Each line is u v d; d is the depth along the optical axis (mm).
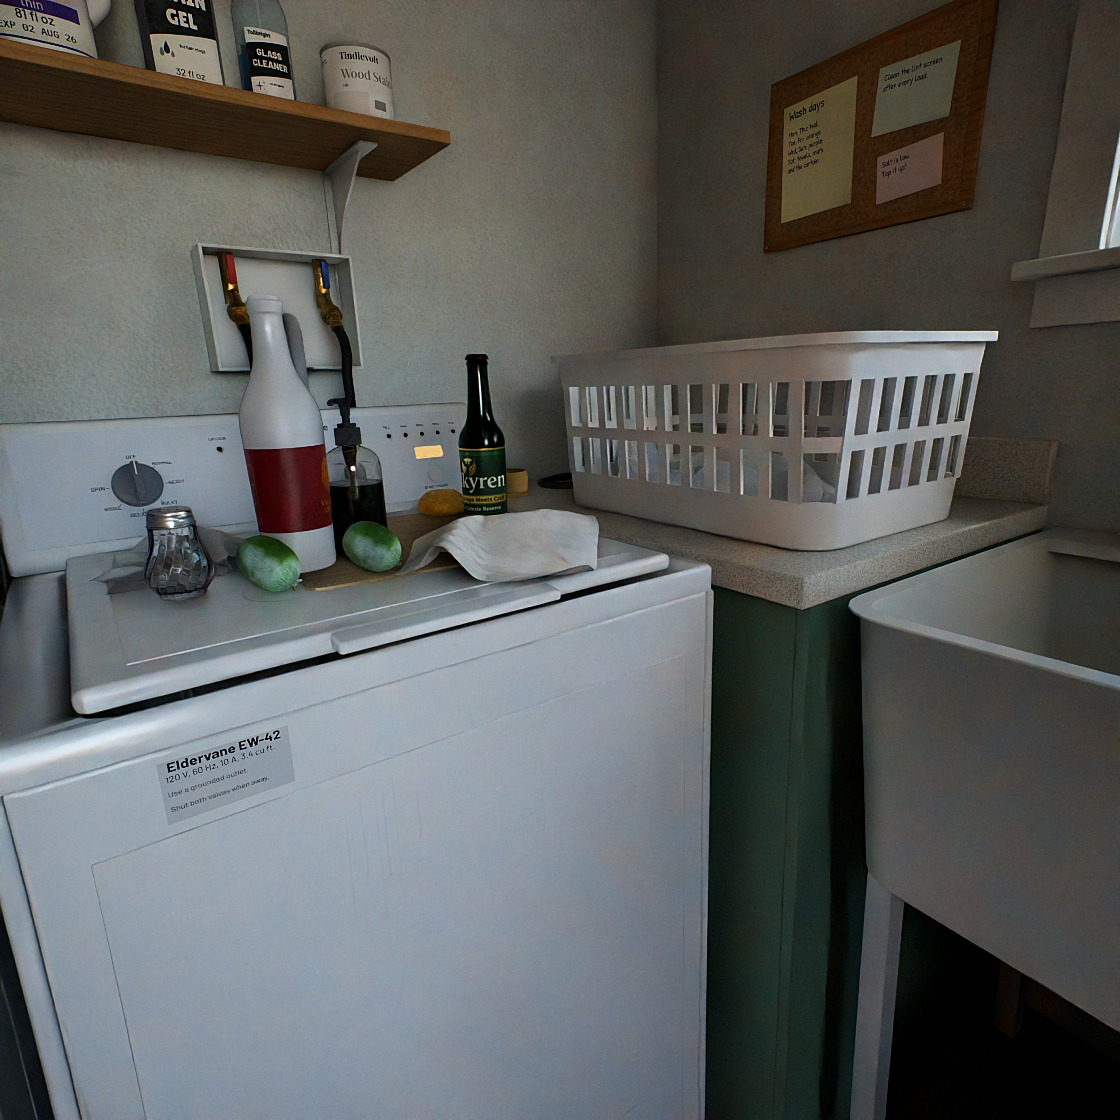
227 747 522
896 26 1160
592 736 744
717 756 943
